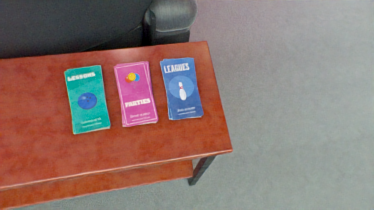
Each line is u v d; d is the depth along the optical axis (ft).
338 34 7.073
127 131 3.202
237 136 5.944
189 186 5.509
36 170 2.978
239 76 6.437
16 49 3.889
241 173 5.685
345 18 7.260
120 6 4.082
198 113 3.324
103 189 4.657
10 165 2.974
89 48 4.621
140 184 4.734
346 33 7.103
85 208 5.217
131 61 3.508
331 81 6.600
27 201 4.505
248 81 6.414
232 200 5.491
